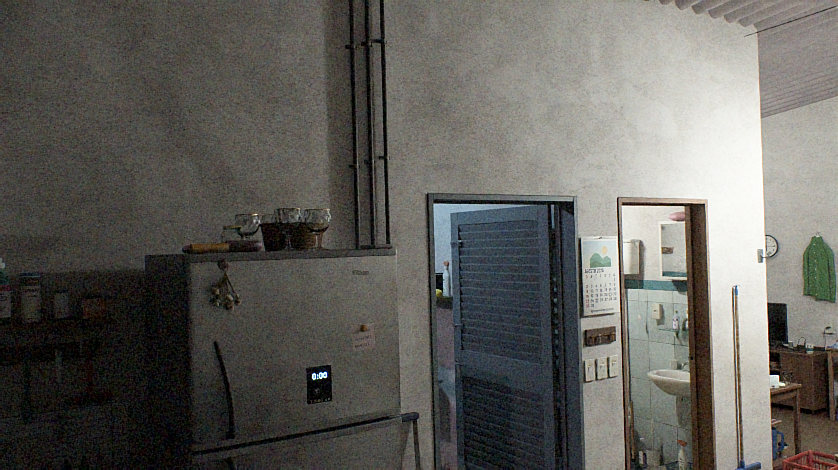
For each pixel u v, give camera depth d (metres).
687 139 4.338
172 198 2.608
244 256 1.971
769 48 5.250
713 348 4.427
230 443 1.937
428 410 3.215
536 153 3.632
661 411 5.413
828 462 5.314
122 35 2.526
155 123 2.582
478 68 3.434
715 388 4.427
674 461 5.201
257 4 2.813
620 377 3.940
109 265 2.481
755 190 4.736
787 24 4.771
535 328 3.990
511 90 3.549
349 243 3.014
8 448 2.230
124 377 2.498
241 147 2.760
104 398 2.411
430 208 3.246
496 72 3.497
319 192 2.942
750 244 4.685
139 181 2.545
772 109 7.197
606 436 3.864
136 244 2.533
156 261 2.276
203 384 1.905
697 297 4.472
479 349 4.452
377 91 3.112
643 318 5.551
